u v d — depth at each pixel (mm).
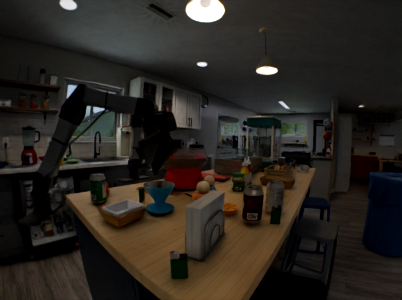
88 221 490
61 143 482
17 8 897
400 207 1232
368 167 4689
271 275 604
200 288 276
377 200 1402
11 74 1311
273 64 1536
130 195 797
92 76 2134
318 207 1358
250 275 311
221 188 1006
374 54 1612
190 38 1853
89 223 483
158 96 2730
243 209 562
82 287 1029
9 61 1266
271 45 1906
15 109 1271
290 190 953
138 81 2467
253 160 1459
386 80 2231
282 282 558
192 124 3438
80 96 484
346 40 1505
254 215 538
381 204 1411
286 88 3550
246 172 1002
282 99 4536
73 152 2003
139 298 370
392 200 1293
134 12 1334
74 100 477
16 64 1336
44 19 1150
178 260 297
